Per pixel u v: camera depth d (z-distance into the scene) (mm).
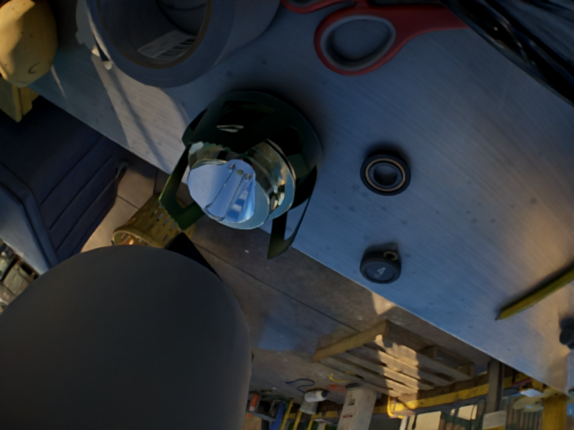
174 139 257
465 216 225
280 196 209
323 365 2701
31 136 872
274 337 2902
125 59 154
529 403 1125
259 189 188
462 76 154
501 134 170
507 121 162
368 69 162
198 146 201
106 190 1463
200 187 201
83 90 240
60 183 969
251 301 2485
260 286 2264
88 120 268
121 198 2026
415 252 269
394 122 192
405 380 2506
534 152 167
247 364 53
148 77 158
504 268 248
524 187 188
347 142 214
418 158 205
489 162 187
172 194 219
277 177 198
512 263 241
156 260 52
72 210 1180
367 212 254
